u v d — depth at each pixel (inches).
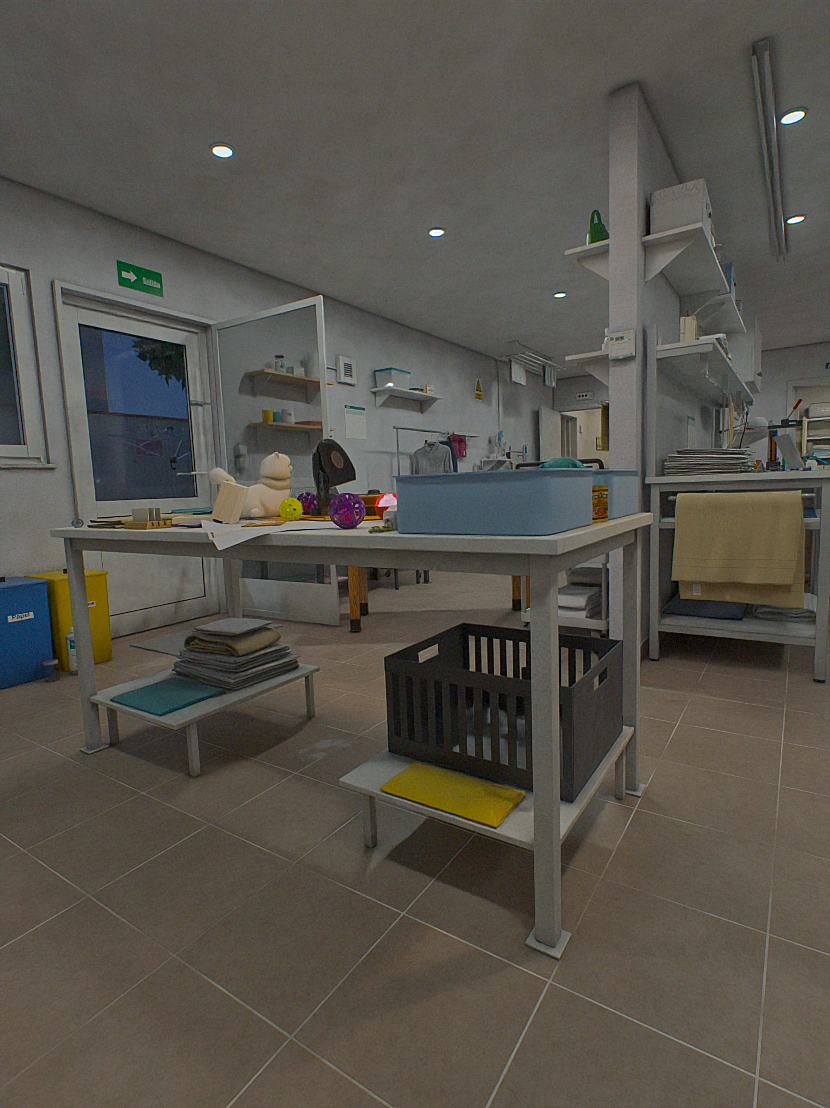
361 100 99.52
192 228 144.91
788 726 80.54
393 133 109.13
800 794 63.43
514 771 51.96
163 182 123.16
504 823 46.68
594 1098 33.05
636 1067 34.70
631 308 101.93
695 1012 38.12
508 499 41.35
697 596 103.63
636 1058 35.24
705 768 69.83
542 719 41.81
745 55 92.26
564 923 46.21
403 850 56.27
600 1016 38.08
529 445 351.34
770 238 164.52
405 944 44.69
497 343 275.69
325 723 87.60
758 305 229.56
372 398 222.52
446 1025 37.86
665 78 96.89
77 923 48.21
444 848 56.34
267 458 81.52
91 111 99.73
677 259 111.65
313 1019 38.64
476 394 292.50
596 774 53.89
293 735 83.72
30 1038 38.05
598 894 49.30
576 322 244.28
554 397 380.50
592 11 82.46
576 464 56.87
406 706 58.04
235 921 47.76
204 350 162.91
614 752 58.10
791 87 100.34
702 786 65.82
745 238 163.86
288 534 52.44
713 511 98.80
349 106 100.96
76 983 42.24
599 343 283.46
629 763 64.81
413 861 54.56
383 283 188.99
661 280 117.74
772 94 99.57
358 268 175.32
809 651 113.82
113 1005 40.29
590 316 236.11
